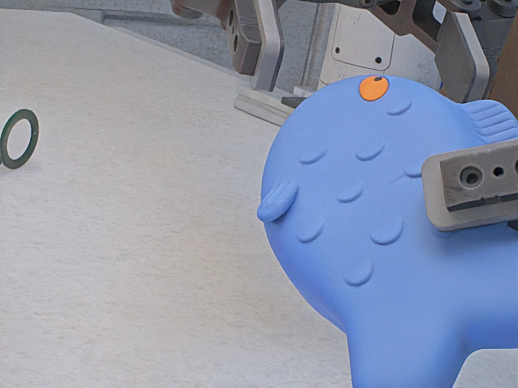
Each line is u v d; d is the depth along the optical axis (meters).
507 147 0.398
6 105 1.020
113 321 0.645
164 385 0.585
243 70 0.492
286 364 0.636
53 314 0.638
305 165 0.452
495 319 0.392
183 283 0.716
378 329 0.406
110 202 0.831
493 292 0.395
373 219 0.424
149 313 0.664
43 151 0.915
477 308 0.395
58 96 1.084
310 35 2.107
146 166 0.930
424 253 0.412
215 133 1.067
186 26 1.952
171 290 0.702
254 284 0.738
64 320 0.633
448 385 0.397
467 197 0.398
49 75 1.155
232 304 0.700
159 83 1.214
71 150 0.932
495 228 0.408
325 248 0.427
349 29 1.074
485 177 0.398
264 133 1.102
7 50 1.225
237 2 0.502
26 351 0.590
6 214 0.768
